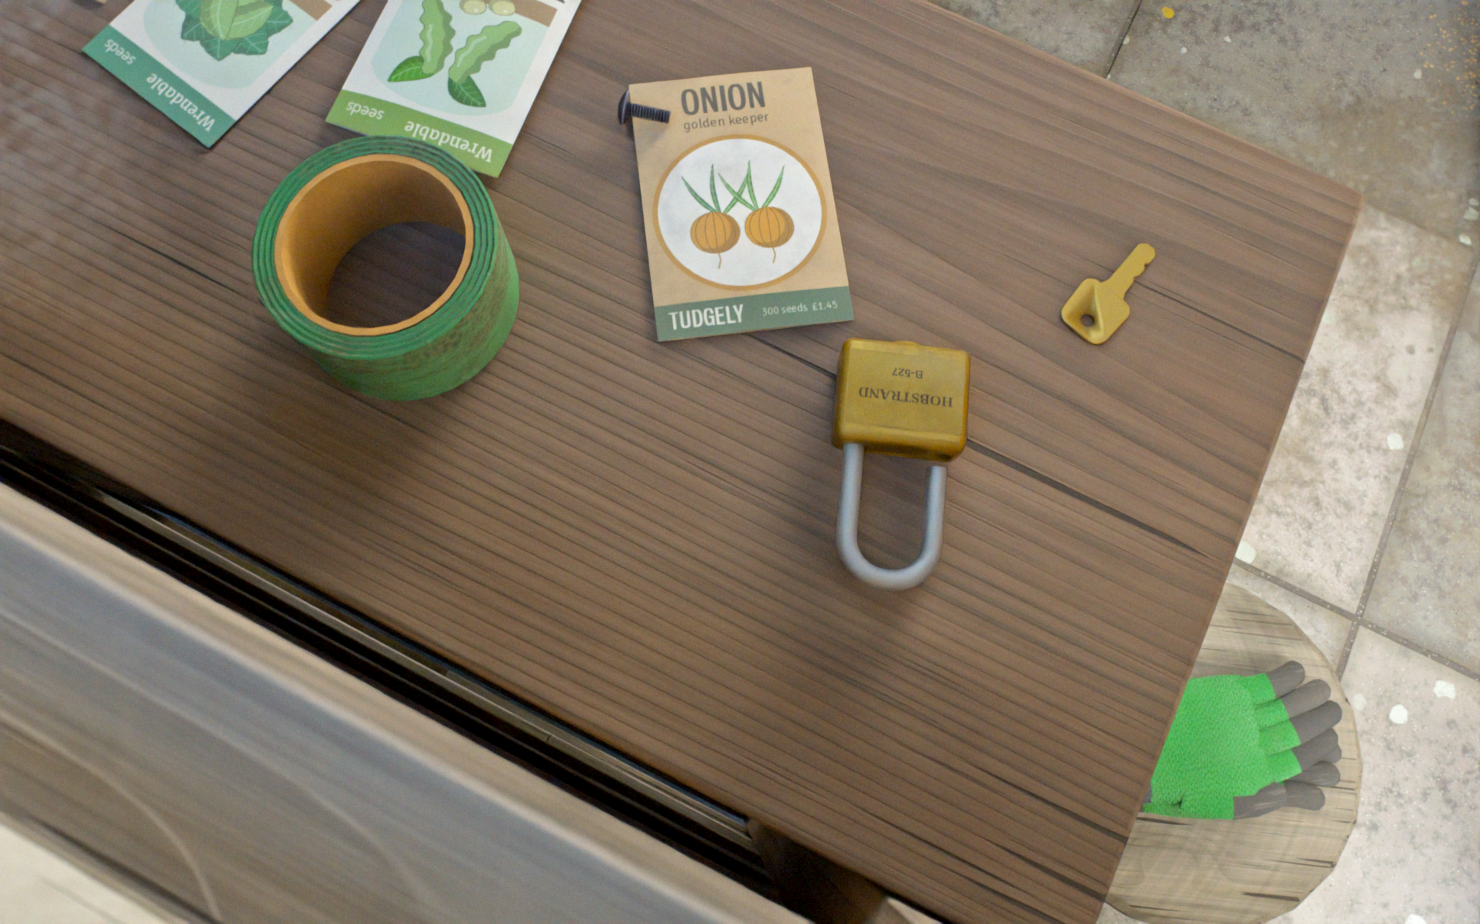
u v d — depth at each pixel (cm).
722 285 42.6
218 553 119.2
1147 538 40.5
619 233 43.4
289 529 39.9
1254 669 89.3
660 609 39.4
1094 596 39.9
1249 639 89.9
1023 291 43.1
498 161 43.6
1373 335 146.6
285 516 40.0
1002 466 41.1
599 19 46.1
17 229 42.9
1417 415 143.6
